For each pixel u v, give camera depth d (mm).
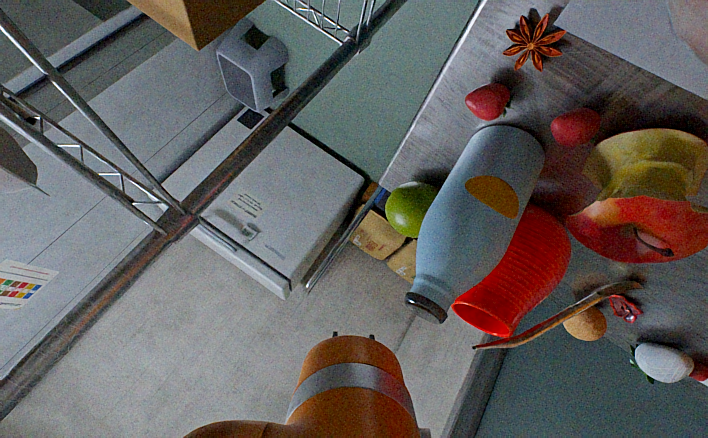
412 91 1268
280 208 1761
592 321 326
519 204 206
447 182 224
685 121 169
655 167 167
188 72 1454
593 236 174
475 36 195
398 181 369
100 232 1569
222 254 1963
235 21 375
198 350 2053
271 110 2011
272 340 2152
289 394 2060
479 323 281
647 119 178
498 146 218
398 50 1157
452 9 946
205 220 1688
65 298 1630
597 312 330
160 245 326
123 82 1206
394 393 168
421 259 201
